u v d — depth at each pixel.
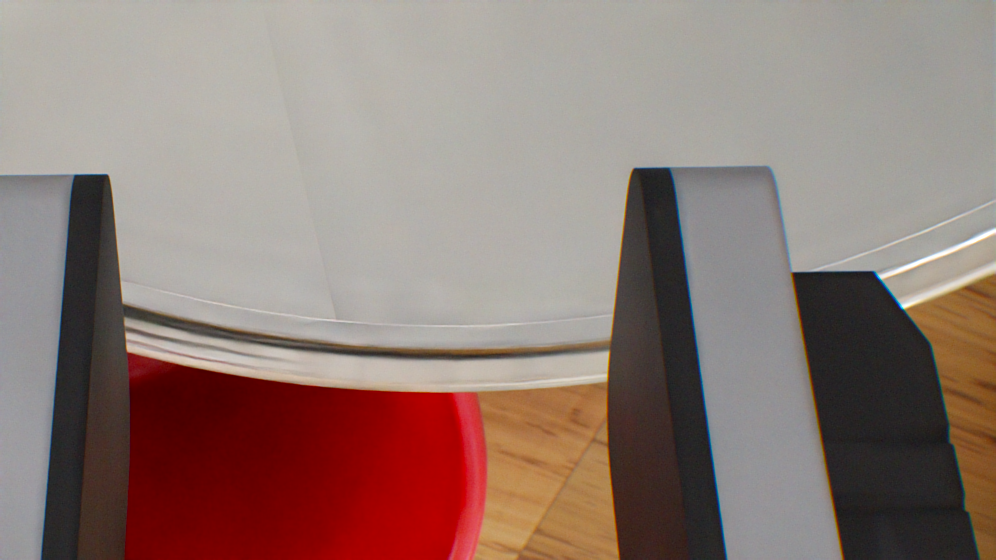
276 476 0.428
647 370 0.130
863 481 0.124
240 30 0.241
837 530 0.117
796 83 0.225
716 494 0.119
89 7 0.236
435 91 0.235
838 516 0.123
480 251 0.212
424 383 0.200
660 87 0.231
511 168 0.223
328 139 0.226
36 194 0.133
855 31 0.227
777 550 0.116
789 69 0.227
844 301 0.132
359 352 0.198
